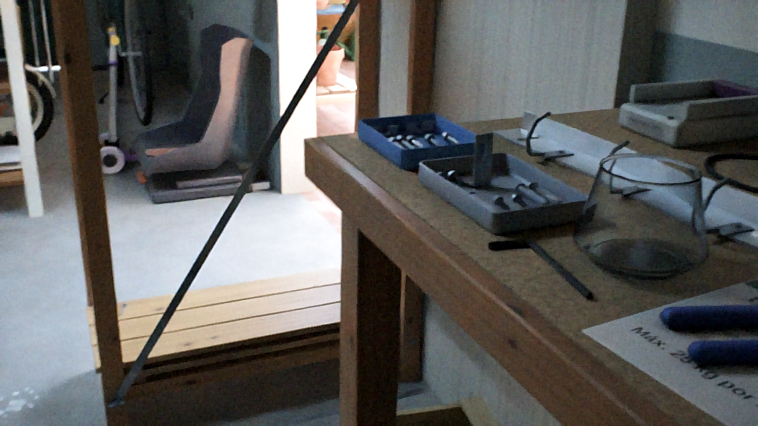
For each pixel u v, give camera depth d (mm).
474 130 922
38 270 2559
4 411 1865
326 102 4010
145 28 3633
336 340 1944
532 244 609
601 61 1241
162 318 1695
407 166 777
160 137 3367
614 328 498
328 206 3147
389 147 797
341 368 984
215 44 3328
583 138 834
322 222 2991
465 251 604
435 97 1770
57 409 1876
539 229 648
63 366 2046
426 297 1942
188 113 3392
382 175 765
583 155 830
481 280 558
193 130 3416
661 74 1210
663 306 527
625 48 1200
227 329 1862
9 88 2843
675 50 1177
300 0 3020
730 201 681
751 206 663
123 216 3000
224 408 1895
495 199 680
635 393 434
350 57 5929
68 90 1471
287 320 1908
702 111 866
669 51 1189
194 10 4456
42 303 2355
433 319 1921
